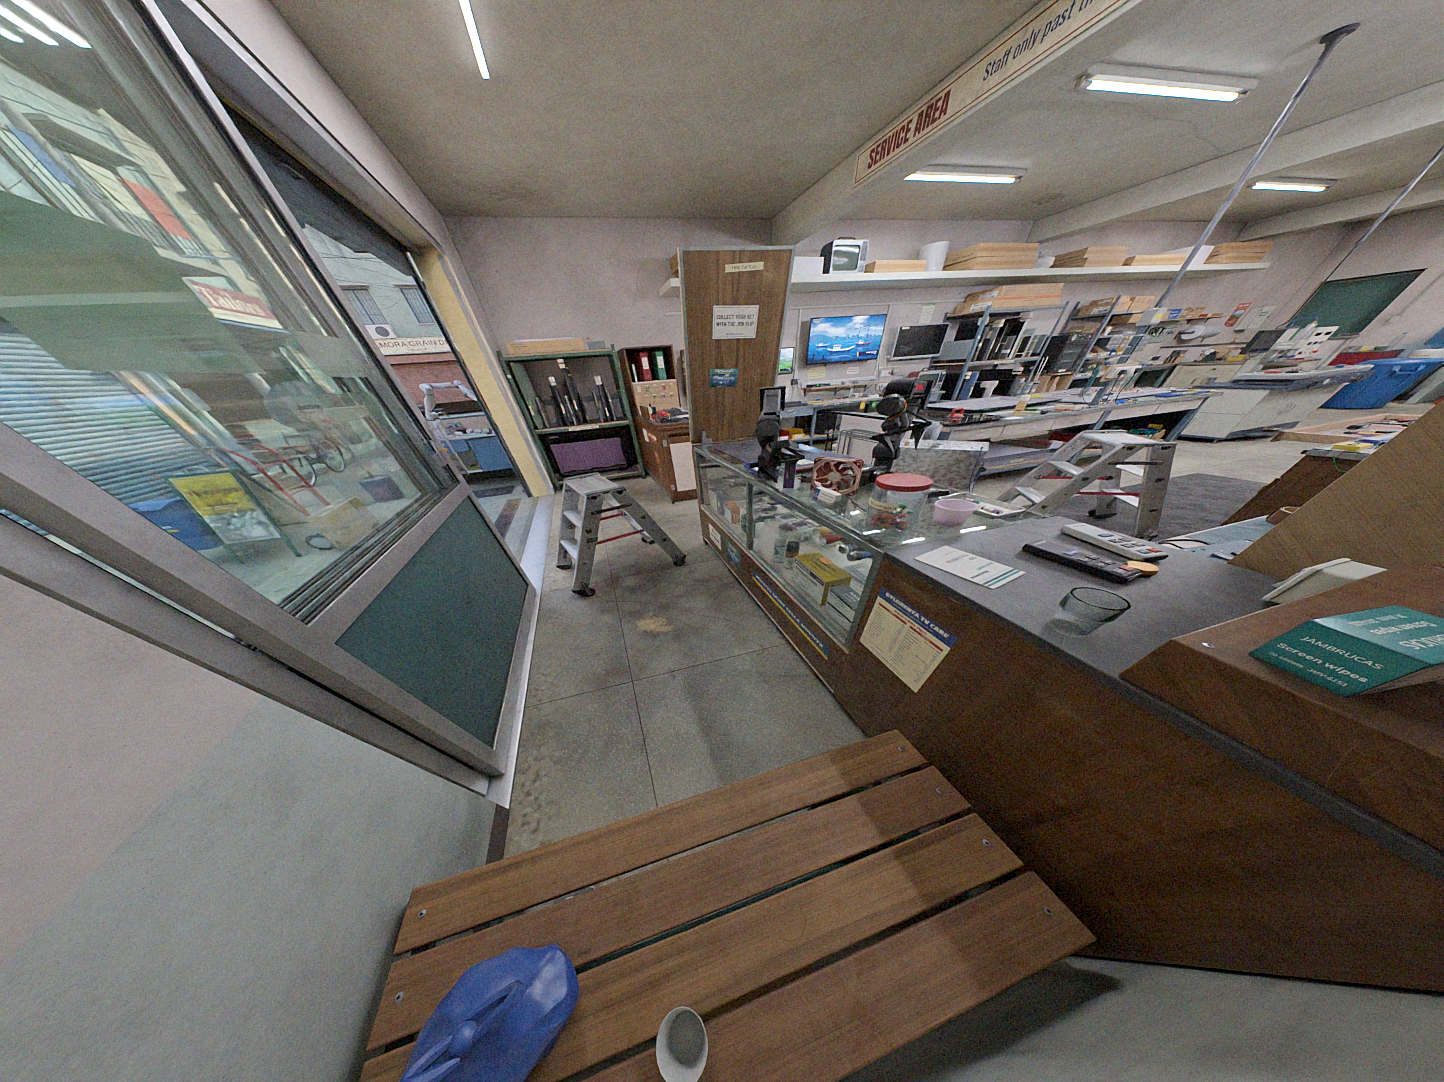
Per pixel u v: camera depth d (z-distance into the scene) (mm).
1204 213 4108
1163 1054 347
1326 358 4394
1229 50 1722
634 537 2695
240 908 416
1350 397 4798
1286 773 330
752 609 1798
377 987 533
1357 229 5026
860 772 722
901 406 1023
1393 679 285
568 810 1019
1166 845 441
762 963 501
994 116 1734
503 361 3079
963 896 714
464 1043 386
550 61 1494
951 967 486
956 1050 490
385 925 574
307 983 454
